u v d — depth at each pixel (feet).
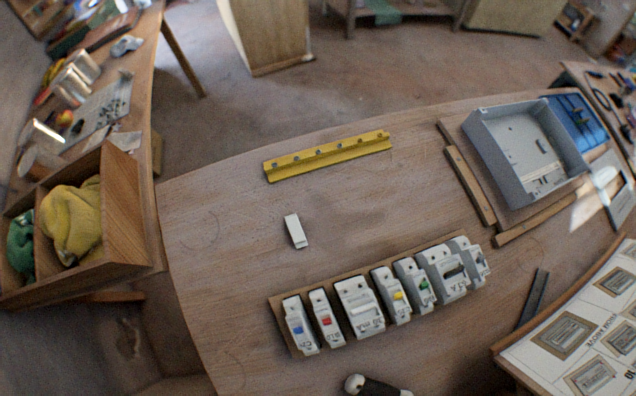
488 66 5.411
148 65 1.929
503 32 6.014
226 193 1.277
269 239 1.203
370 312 0.891
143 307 3.649
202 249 1.188
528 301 1.048
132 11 2.329
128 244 1.175
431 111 1.434
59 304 1.983
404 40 5.609
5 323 1.014
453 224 1.216
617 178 1.310
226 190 1.282
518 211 1.181
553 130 1.271
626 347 0.374
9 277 0.981
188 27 6.122
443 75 5.186
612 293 0.672
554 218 1.214
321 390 0.975
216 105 4.904
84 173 1.309
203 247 1.191
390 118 1.412
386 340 1.050
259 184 1.289
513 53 5.760
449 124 1.347
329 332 0.861
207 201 1.265
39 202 1.098
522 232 1.154
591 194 1.262
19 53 1.427
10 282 0.974
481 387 0.934
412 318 1.021
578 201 1.246
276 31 4.177
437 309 1.088
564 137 1.200
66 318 1.992
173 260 1.170
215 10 6.418
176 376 3.257
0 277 0.890
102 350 2.321
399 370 0.999
